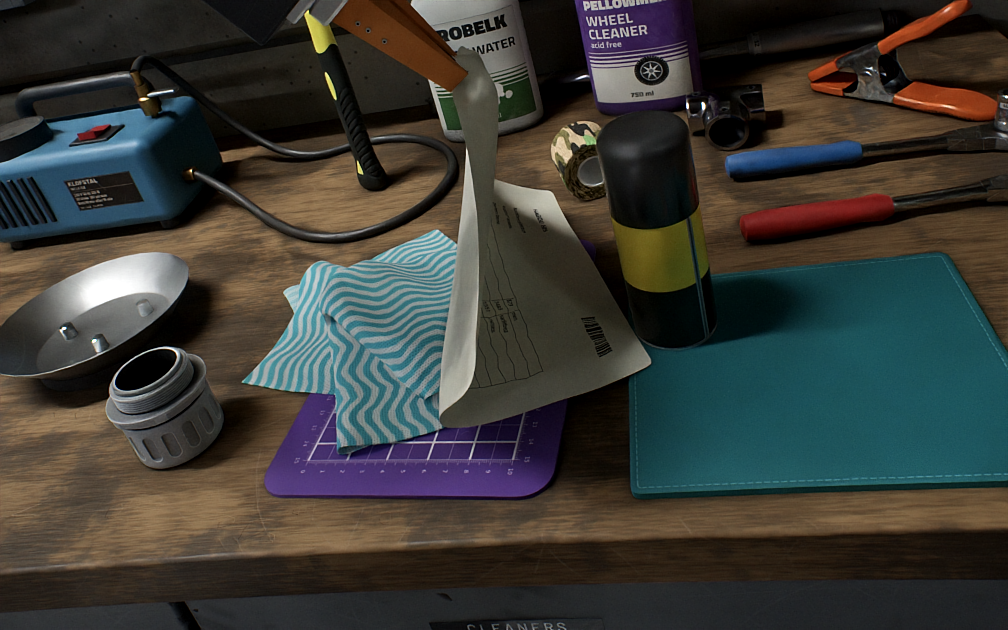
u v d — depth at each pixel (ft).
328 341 1.923
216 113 2.965
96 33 3.257
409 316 1.869
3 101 3.480
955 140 2.086
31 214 2.749
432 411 1.679
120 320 2.226
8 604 1.648
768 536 1.314
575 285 1.909
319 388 1.830
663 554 1.364
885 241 1.867
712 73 2.863
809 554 1.321
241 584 1.538
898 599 1.415
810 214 1.913
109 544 1.598
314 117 3.321
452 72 1.510
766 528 1.317
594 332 1.778
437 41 1.514
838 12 2.875
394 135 2.940
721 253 1.958
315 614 1.640
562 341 1.768
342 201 2.636
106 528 1.635
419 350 1.771
